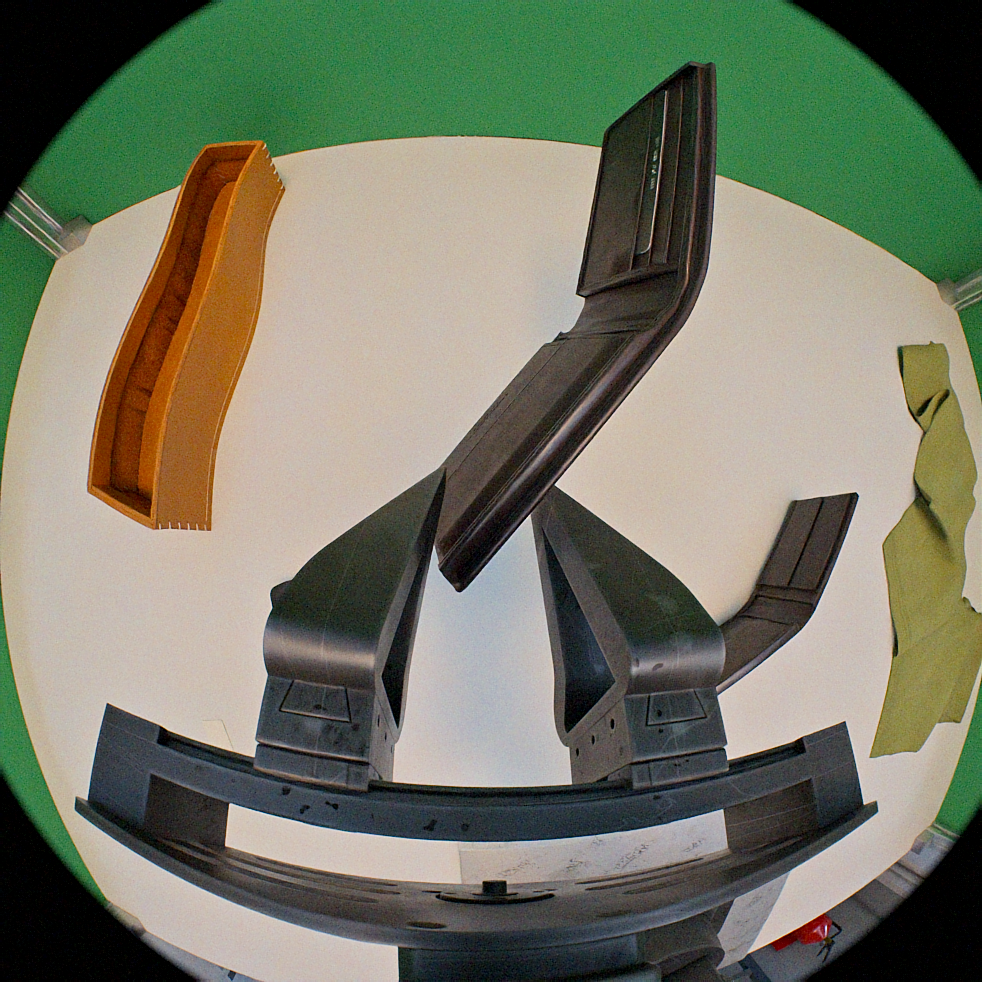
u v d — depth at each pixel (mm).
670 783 58
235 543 309
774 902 291
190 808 53
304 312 331
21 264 239
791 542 310
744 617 313
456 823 52
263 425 319
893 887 612
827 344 371
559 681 105
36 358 300
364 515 319
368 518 97
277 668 62
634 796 57
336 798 52
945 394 346
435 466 327
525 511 117
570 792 60
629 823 53
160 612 296
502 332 341
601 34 213
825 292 380
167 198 333
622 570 88
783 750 65
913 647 345
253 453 317
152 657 290
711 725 65
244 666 299
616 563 90
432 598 317
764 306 367
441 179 353
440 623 316
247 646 301
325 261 337
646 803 56
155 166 284
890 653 345
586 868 289
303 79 244
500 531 120
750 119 279
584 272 182
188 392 256
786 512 346
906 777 333
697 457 343
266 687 61
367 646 63
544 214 356
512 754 309
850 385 369
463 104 314
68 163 190
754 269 371
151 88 168
